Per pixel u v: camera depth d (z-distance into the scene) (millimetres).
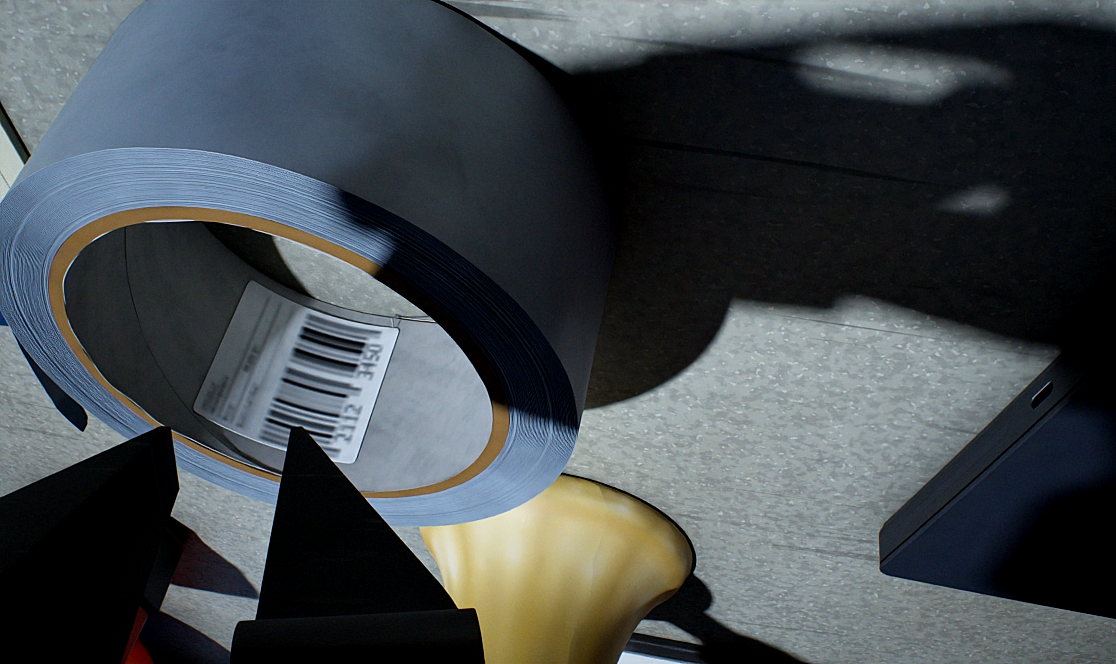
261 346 240
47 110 219
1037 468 229
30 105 218
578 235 185
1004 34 162
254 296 244
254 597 418
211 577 411
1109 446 218
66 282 186
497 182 169
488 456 202
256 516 356
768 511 289
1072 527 247
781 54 174
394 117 162
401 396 236
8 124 224
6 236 177
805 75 177
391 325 250
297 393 238
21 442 351
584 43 181
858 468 265
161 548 371
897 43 168
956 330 218
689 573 327
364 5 173
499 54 180
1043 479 232
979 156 182
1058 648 324
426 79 169
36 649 123
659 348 242
